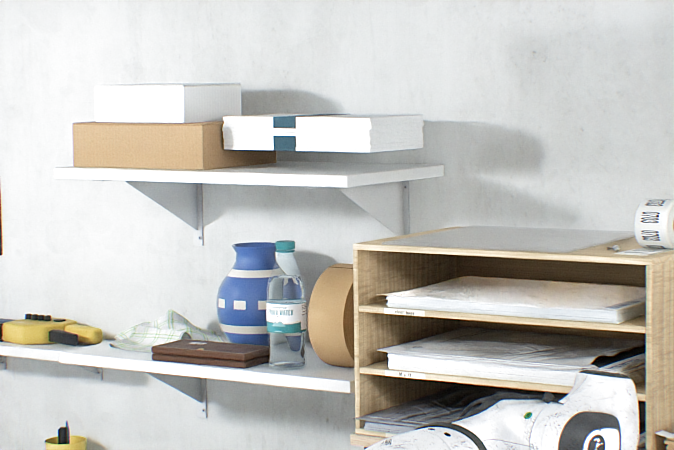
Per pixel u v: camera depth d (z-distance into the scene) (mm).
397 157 3113
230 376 2971
